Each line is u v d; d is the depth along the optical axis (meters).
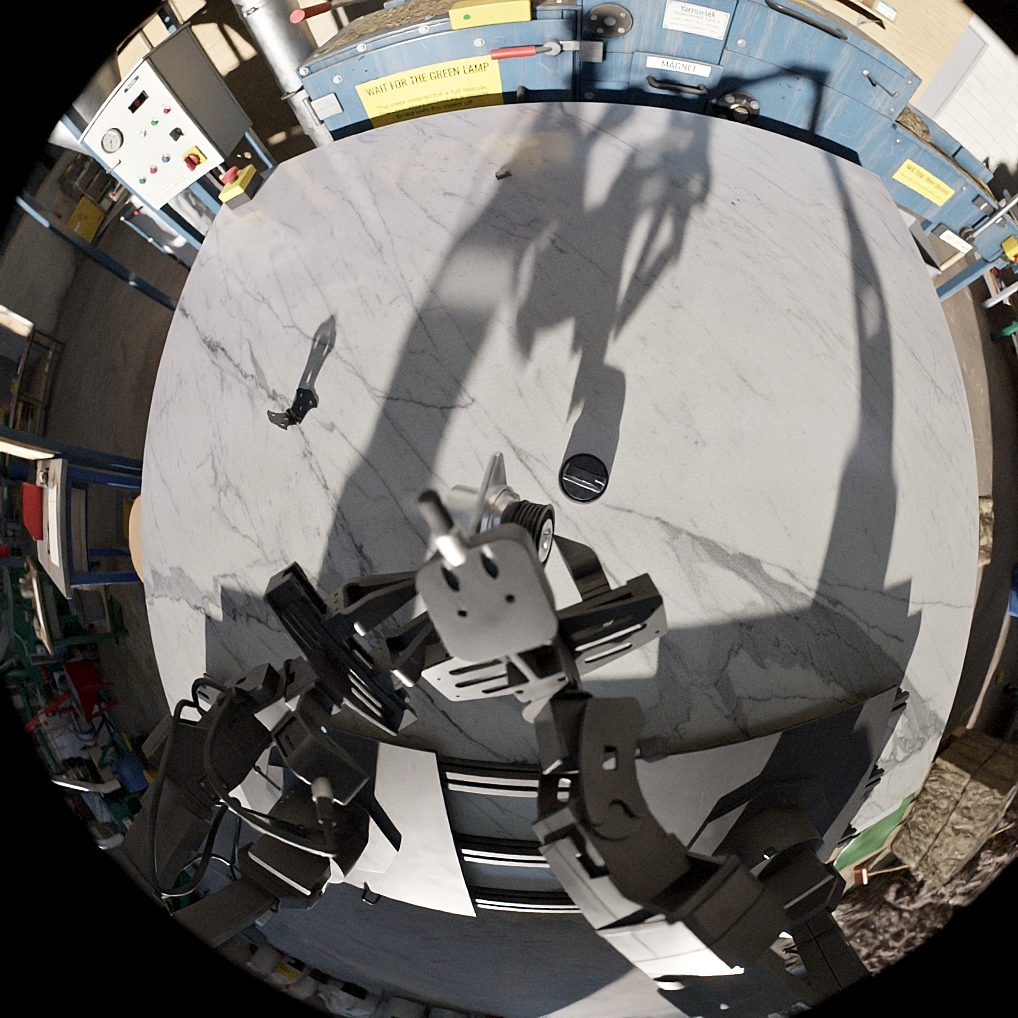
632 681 0.337
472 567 0.132
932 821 0.551
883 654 0.330
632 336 0.389
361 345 0.391
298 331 0.397
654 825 0.103
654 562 0.355
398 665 0.221
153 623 0.332
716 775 0.283
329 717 0.176
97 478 0.616
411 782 0.284
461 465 0.370
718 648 0.341
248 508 0.364
